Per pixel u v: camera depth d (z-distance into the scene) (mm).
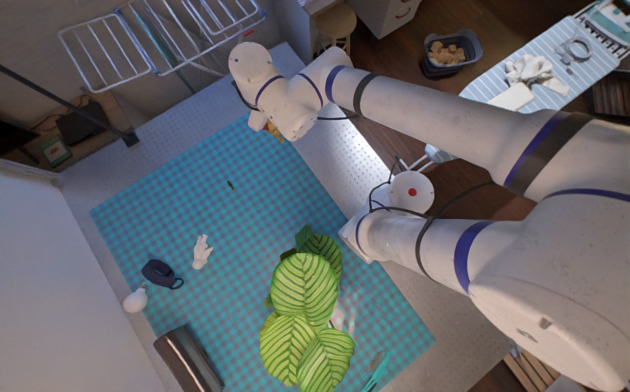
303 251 681
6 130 1294
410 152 2067
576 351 176
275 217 1046
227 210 1048
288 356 631
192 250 1012
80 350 743
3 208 801
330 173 1090
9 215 804
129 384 808
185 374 785
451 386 930
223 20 1713
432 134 378
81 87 1526
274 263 1008
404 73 2220
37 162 1449
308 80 541
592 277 187
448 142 363
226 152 1100
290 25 1793
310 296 568
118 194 1053
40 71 1340
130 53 1534
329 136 1126
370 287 996
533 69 1106
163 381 916
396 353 949
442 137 367
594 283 185
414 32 2311
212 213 1044
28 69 1303
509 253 238
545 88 1187
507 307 213
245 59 519
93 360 757
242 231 1031
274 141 1115
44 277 781
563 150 259
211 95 1157
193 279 989
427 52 1995
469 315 982
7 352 600
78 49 1360
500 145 307
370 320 971
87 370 727
